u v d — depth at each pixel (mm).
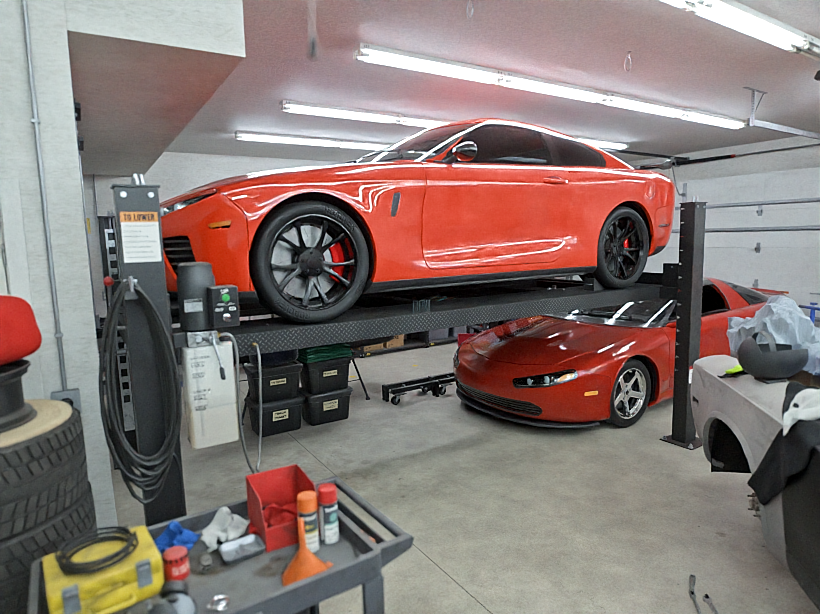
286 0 2693
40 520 1729
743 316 5936
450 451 4502
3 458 1634
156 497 2188
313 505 1748
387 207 3111
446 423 5187
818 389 2294
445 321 3376
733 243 7695
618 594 2645
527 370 4775
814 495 1907
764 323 2983
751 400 2475
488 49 3483
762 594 2604
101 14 2238
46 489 1750
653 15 2984
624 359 4745
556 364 4717
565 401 4573
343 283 3037
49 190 2200
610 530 3227
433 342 8893
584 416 4625
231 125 5528
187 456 4525
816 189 6750
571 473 4021
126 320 2125
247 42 3246
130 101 3299
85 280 2302
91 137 4339
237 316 2223
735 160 7614
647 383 5035
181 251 2773
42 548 1733
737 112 5471
